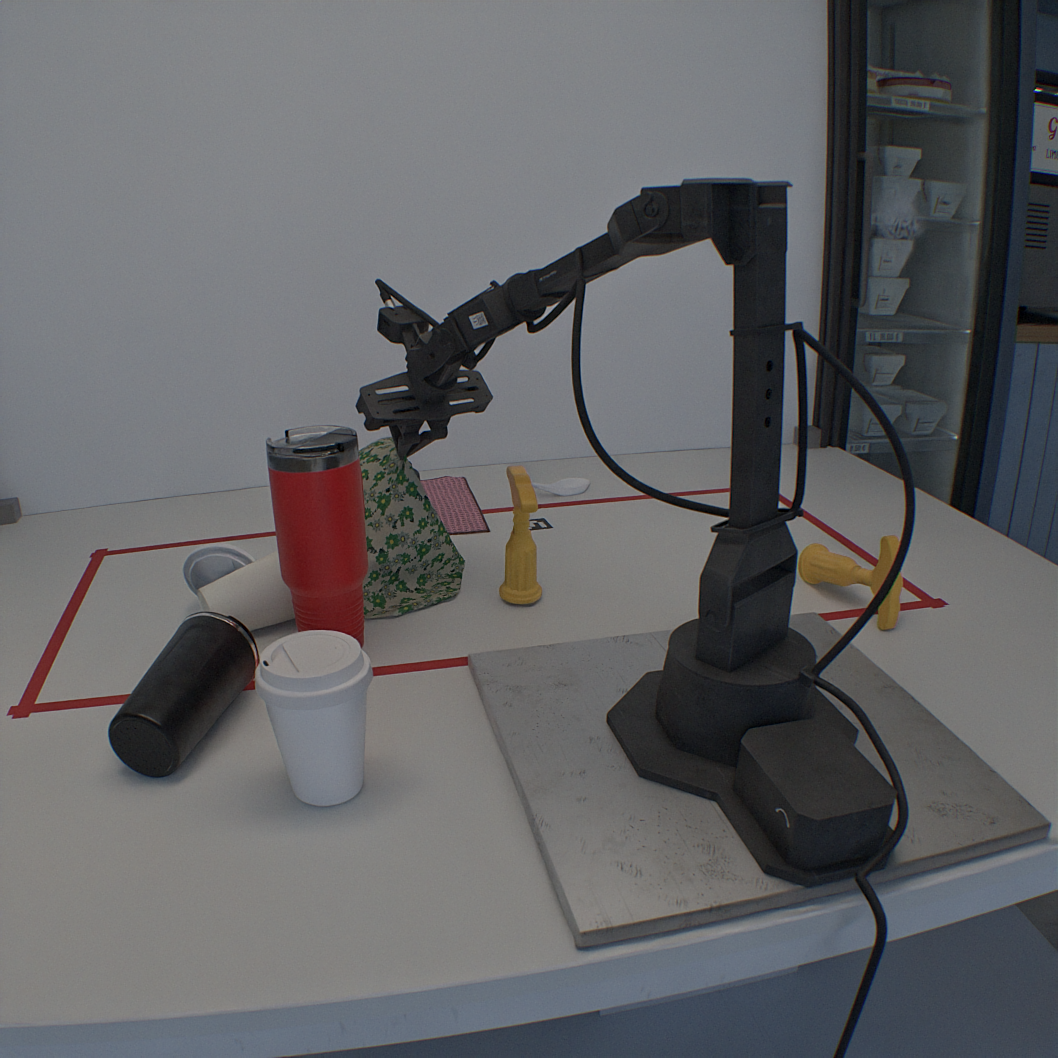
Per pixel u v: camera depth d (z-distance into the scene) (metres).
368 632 0.993
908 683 0.828
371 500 1.056
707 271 1.455
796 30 1.285
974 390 1.945
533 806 0.678
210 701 0.783
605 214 1.392
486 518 1.306
